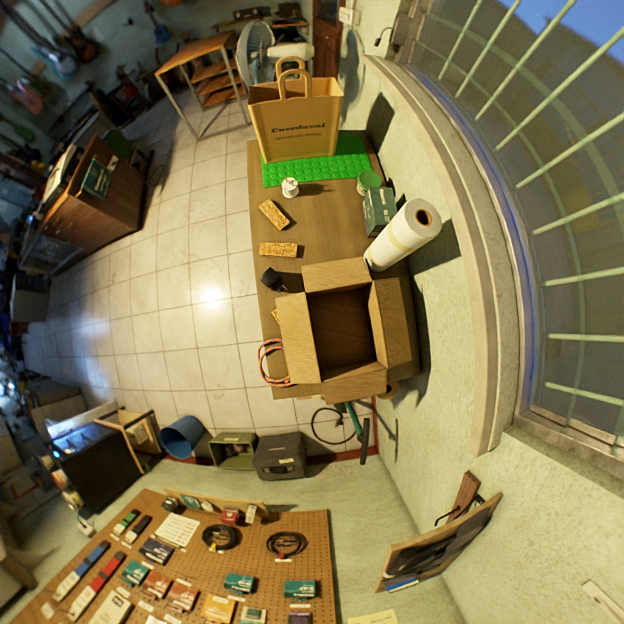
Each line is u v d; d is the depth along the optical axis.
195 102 1.455
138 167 1.300
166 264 1.383
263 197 0.632
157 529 0.443
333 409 1.339
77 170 0.514
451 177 0.278
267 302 0.620
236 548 0.485
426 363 0.589
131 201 1.204
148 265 1.384
